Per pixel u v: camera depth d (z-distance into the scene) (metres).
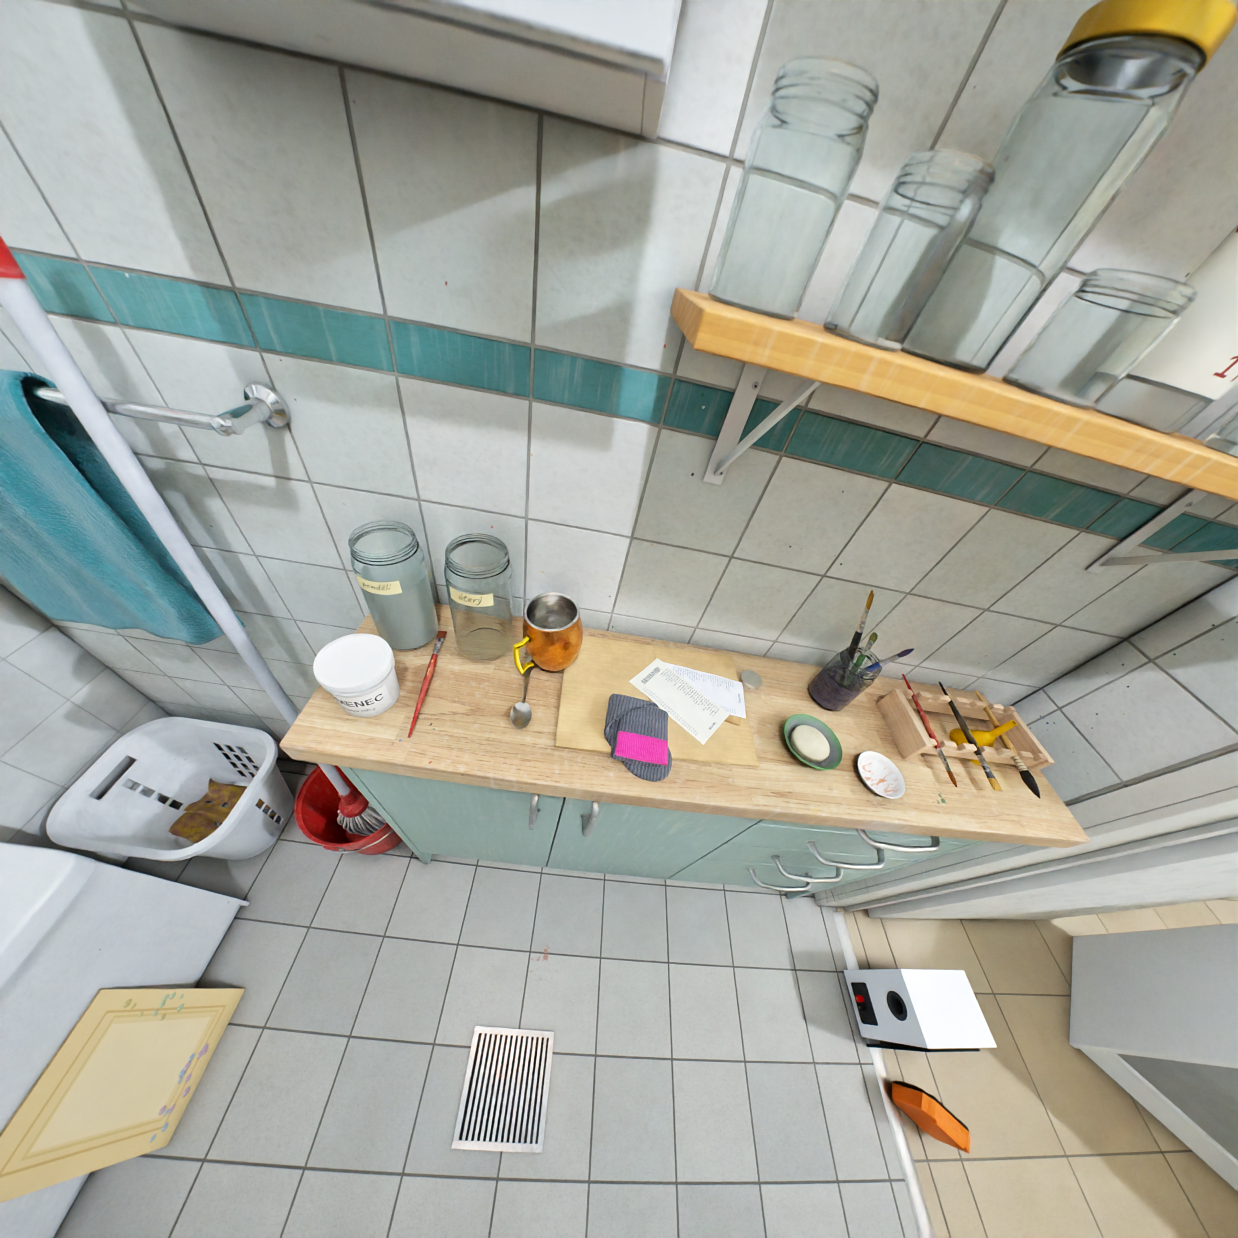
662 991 0.997
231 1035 0.806
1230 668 0.498
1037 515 0.464
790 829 0.674
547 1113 0.815
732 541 0.526
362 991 0.896
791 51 0.237
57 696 0.785
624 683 0.594
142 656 0.828
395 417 0.429
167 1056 0.702
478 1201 0.718
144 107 0.266
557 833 0.769
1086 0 0.213
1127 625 0.587
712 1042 0.942
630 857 0.884
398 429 0.439
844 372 0.214
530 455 0.455
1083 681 0.657
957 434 0.403
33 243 0.324
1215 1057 0.811
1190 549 0.481
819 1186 0.801
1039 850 0.671
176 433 0.452
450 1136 0.768
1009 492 0.445
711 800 0.494
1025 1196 0.832
